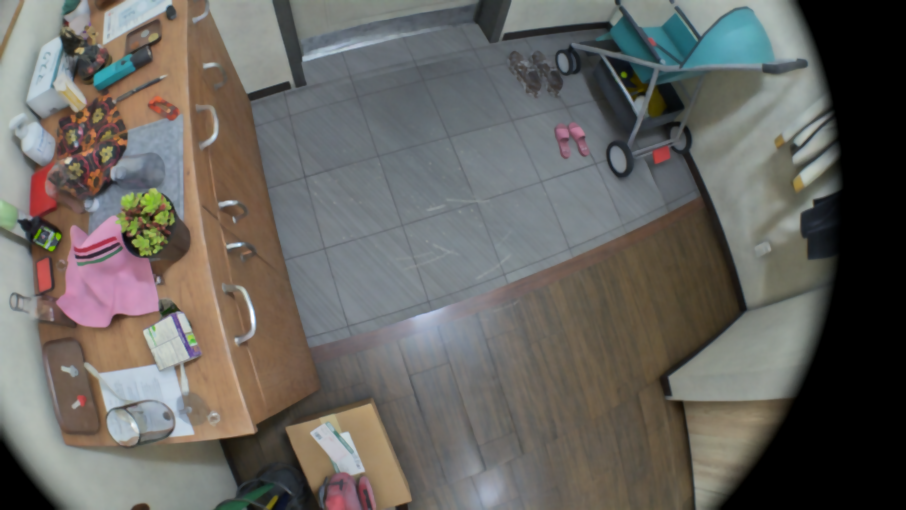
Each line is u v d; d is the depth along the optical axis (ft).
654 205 5.379
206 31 3.491
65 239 2.078
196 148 2.485
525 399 4.468
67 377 1.752
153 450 2.646
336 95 5.905
